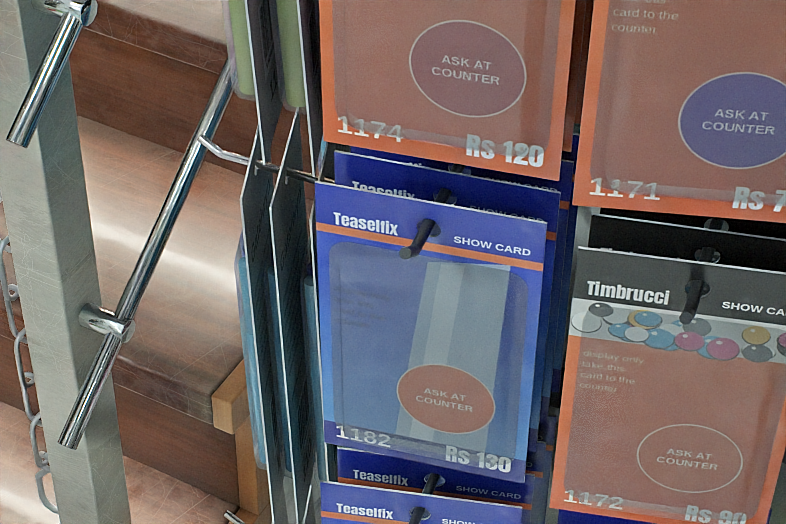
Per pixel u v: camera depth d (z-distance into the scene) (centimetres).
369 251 70.7
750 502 74.6
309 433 110.7
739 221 69.4
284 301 97.7
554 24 61.6
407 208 68.6
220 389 135.7
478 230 68.4
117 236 149.2
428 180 70.4
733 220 69.4
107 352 118.0
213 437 143.8
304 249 103.7
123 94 157.0
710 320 67.6
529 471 84.2
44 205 111.2
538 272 69.1
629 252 69.0
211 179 155.1
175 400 137.9
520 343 72.1
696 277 66.2
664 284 66.7
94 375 117.7
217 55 143.7
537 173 66.6
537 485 84.9
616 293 67.5
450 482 82.3
